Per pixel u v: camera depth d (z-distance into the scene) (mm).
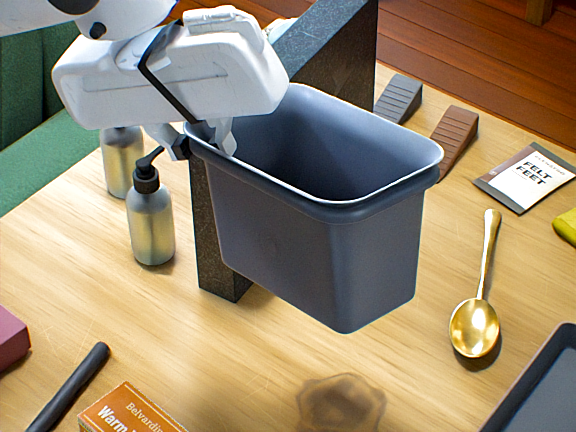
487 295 1432
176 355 1375
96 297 1437
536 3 3026
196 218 1370
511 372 1353
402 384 1343
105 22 999
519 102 2857
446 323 1403
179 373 1358
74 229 1515
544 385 1335
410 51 2996
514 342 1383
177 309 1423
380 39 3031
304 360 1368
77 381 1331
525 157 1585
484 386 1340
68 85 1095
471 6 3123
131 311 1421
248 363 1366
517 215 1523
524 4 3126
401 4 3132
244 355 1374
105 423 1234
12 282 1455
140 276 1459
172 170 1588
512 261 1469
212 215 1352
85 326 1406
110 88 1087
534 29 3052
